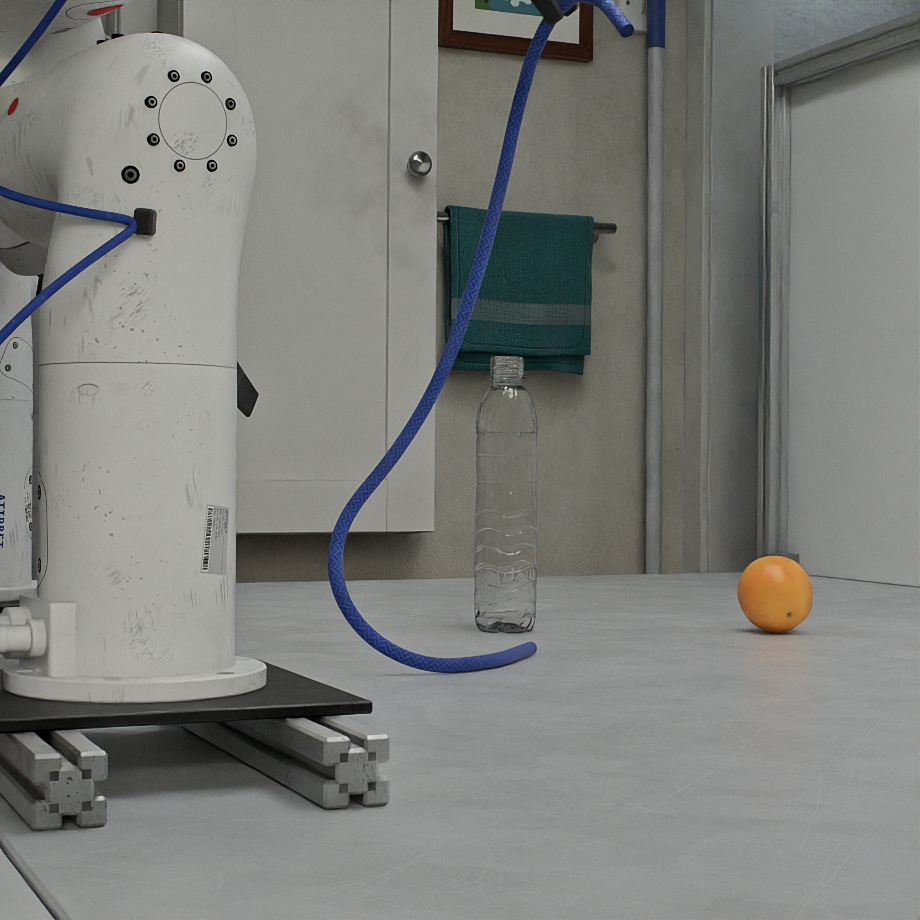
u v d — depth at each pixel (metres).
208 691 0.814
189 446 0.825
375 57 2.388
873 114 2.189
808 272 2.315
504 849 0.671
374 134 2.388
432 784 0.804
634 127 2.700
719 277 2.691
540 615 1.682
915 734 0.963
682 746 0.916
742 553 2.710
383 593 1.940
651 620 1.638
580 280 2.579
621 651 1.370
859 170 2.215
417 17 2.403
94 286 0.814
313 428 2.355
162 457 0.818
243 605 1.768
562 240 2.565
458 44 2.560
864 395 2.202
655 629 1.551
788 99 2.352
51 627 0.813
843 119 2.247
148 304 0.815
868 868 0.644
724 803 0.765
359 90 2.379
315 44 2.354
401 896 0.598
